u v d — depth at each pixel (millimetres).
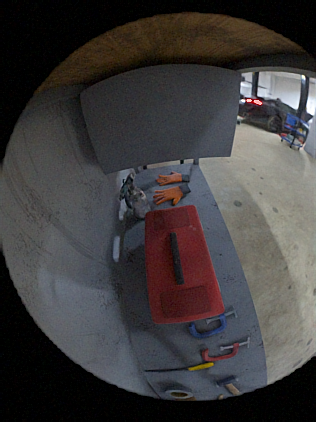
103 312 236
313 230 721
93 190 392
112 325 234
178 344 252
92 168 383
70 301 129
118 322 278
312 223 770
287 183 1146
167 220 424
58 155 178
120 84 168
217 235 583
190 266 324
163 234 391
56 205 185
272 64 71
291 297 426
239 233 761
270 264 603
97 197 420
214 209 689
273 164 1422
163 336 275
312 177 1339
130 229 599
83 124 268
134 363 142
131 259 494
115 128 268
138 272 457
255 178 1163
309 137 2000
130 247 533
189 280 297
